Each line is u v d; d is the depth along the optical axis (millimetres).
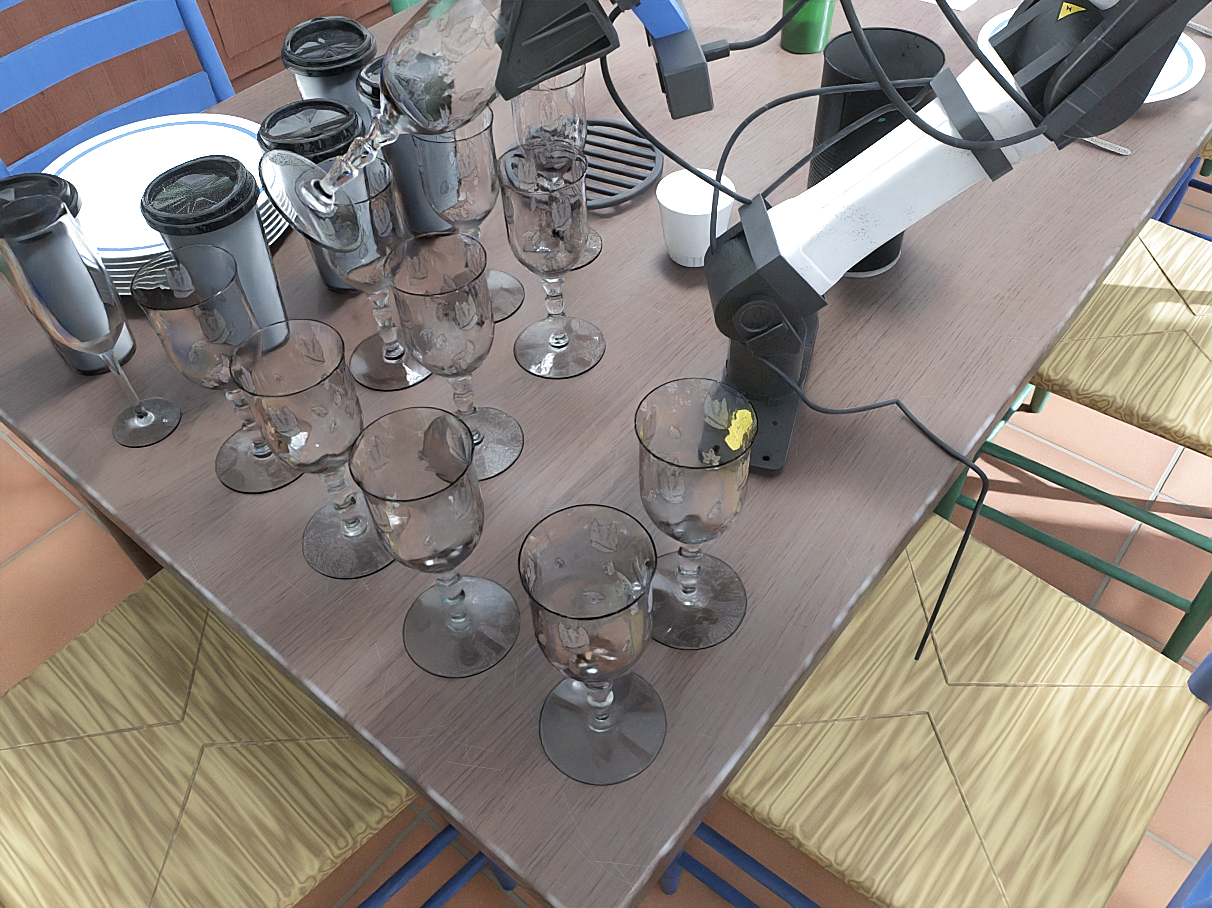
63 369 892
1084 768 910
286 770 939
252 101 1211
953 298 909
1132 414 1219
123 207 979
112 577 1653
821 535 733
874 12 1306
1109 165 1044
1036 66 606
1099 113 610
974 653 994
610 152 1100
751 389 804
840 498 756
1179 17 563
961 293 913
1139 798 889
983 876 849
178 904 860
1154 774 903
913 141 657
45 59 1320
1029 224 980
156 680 1010
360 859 1321
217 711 984
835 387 837
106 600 1622
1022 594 1038
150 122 1064
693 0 1352
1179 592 1550
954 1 1317
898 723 947
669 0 568
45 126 2302
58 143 1363
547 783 613
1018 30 634
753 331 737
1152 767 908
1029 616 1020
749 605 694
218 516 768
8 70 1283
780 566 715
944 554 1077
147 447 821
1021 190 1020
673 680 657
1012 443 1773
